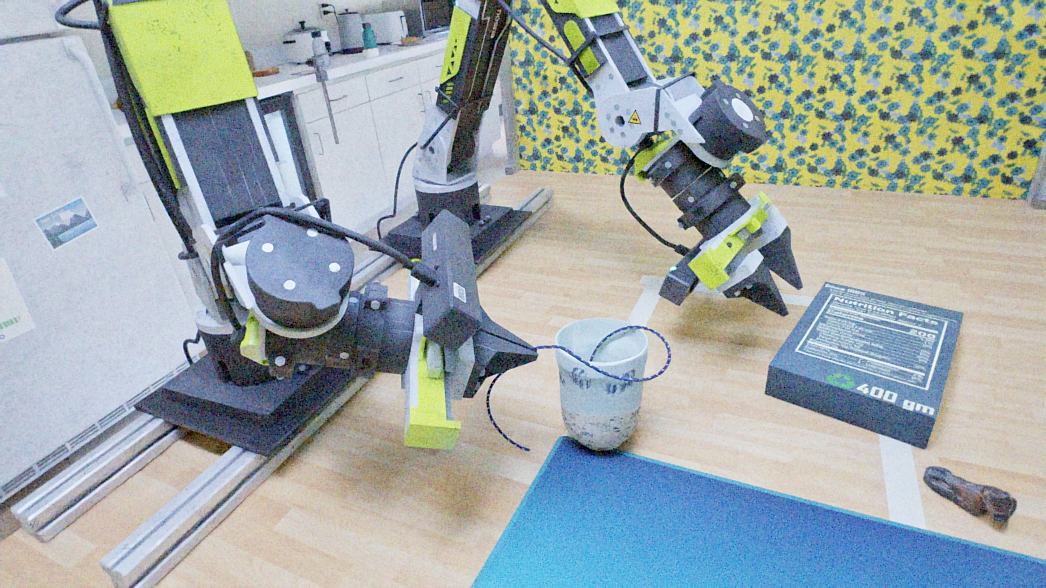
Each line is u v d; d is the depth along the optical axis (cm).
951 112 87.7
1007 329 60.1
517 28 110.5
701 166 56.7
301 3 330.4
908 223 85.0
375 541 44.0
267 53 311.4
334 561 42.7
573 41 57.6
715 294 71.9
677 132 54.4
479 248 81.6
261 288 32.4
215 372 57.1
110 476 50.7
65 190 160.8
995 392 52.0
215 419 52.9
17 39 151.6
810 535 40.7
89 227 168.0
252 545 44.5
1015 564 37.1
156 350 192.4
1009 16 79.4
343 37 329.2
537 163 122.3
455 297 35.5
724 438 50.3
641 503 44.7
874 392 48.5
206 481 47.0
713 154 54.2
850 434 49.3
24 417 157.9
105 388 178.1
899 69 88.0
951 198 91.9
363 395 60.1
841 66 91.1
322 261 34.6
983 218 84.4
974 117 86.7
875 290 69.4
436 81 358.1
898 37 86.2
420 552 42.8
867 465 46.1
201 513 44.8
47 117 154.2
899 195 94.7
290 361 38.4
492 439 52.8
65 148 159.4
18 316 153.8
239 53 39.0
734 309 68.5
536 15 107.8
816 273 74.3
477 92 74.5
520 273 81.6
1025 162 86.5
